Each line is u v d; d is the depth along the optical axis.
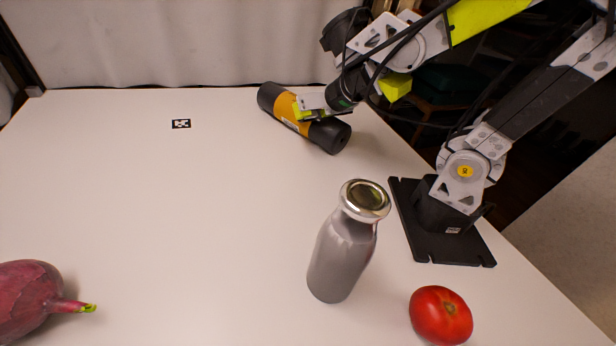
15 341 0.242
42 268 0.243
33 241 0.313
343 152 0.542
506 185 1.997
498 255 0.396
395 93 0.340
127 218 0.353
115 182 0.397
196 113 0.574
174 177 0.422
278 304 0.297
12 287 0.218
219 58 0.644
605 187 0.484
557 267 0.564
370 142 0.587
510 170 2.165
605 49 0.218
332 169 0.495
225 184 0.426
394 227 0.408
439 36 0.281
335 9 0.665
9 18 0.473
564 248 0.550
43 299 0.230
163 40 0.571
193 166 0.447
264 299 0.299
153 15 0.537
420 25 0.248
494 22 0.247
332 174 0.484
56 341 0.246
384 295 0.323
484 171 0.314
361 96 0.390
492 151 0.300
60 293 0.245
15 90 0.535
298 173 0.472
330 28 0.353
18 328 0.219
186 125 0.534
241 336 0.269
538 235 0.597
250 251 0.342
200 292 0.295
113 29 0.540
